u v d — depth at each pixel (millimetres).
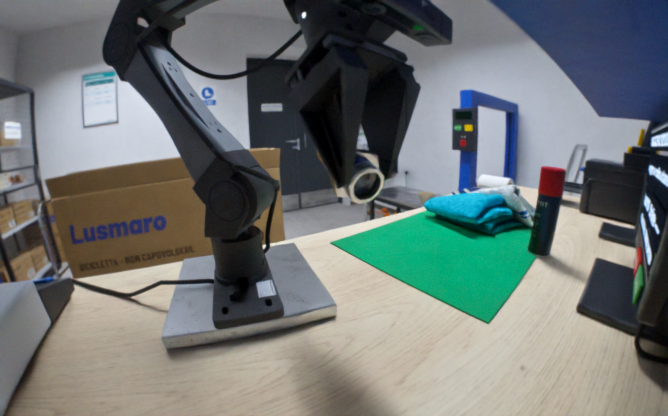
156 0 203
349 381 181
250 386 174
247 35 2852
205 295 276
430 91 2662
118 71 242
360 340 229
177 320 226
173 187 1262
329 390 173
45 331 162
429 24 169
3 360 83
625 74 105
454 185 2596
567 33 83
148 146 2544
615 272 231
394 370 189
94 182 1022
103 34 1964
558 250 352
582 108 1335
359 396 166
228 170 243
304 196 3945
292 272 335
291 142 3686
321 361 204
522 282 287
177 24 278
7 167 1384
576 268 287
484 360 181
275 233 1617
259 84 3291
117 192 1104
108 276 323
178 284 282
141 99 2396
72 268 998
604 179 449
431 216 585
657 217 130
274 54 263
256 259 294
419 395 160
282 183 3732
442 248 414
